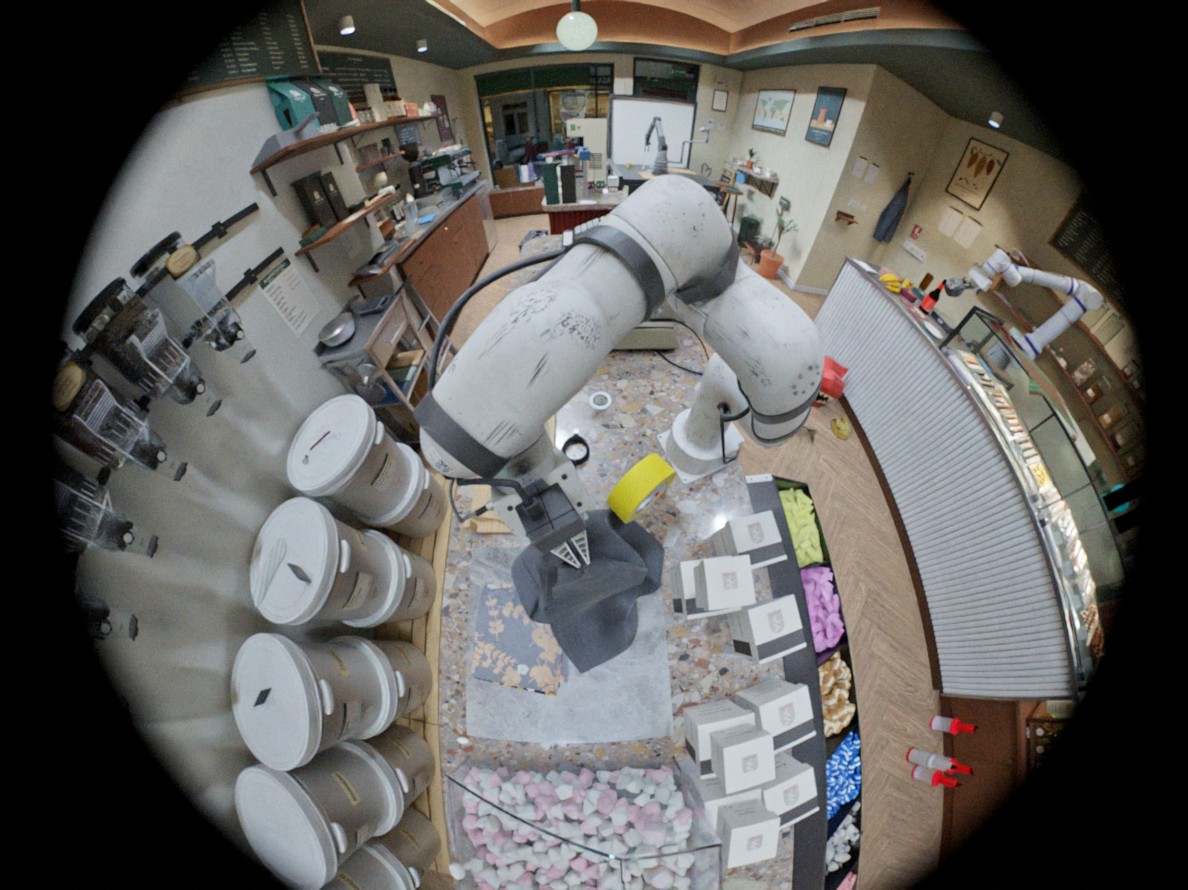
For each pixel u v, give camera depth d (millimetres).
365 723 568
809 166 1988
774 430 282
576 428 665
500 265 3041
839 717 373
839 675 414
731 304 203
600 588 397
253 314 609
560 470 286
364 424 861
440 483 1569
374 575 832
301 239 726
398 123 1501
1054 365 701
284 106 366
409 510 1130
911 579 1181
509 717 357
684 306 246
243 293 549
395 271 1484
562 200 1619
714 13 1371
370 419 891
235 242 461
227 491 530
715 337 226
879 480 1546
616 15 1633
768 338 185
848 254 2365
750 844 142
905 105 896
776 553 417
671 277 184
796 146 2035
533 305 154
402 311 1230
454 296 2307
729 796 220
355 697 566
